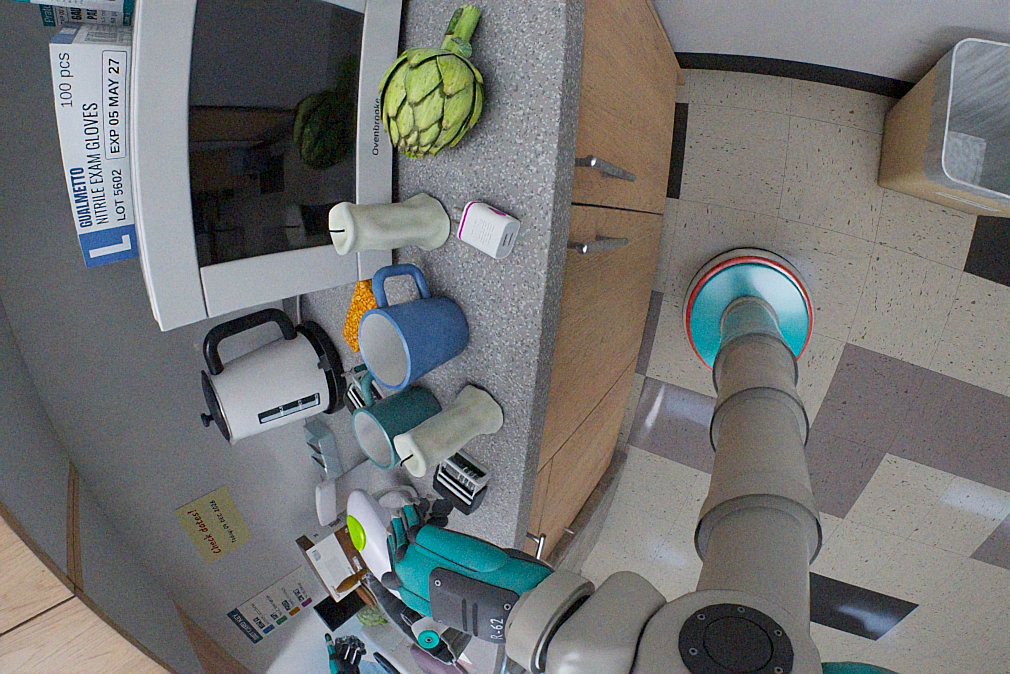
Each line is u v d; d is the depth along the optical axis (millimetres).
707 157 887
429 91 231
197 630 536
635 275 758
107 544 347
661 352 1151
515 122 281
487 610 115
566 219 315
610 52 392
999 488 478
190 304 229
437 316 346
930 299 588
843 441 830
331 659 363
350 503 477
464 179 329
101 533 345
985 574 495
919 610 654
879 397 736
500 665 719
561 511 802
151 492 494
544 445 550
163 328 214
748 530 215
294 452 794
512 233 312
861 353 754
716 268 870
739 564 191
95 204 217
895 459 719
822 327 817
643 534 1386
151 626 329
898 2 251
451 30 247
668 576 1361
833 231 732
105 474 411
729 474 285
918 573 665
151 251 192
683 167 938
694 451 1163
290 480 797
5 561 136
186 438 555
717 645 69
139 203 175
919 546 666
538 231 301
